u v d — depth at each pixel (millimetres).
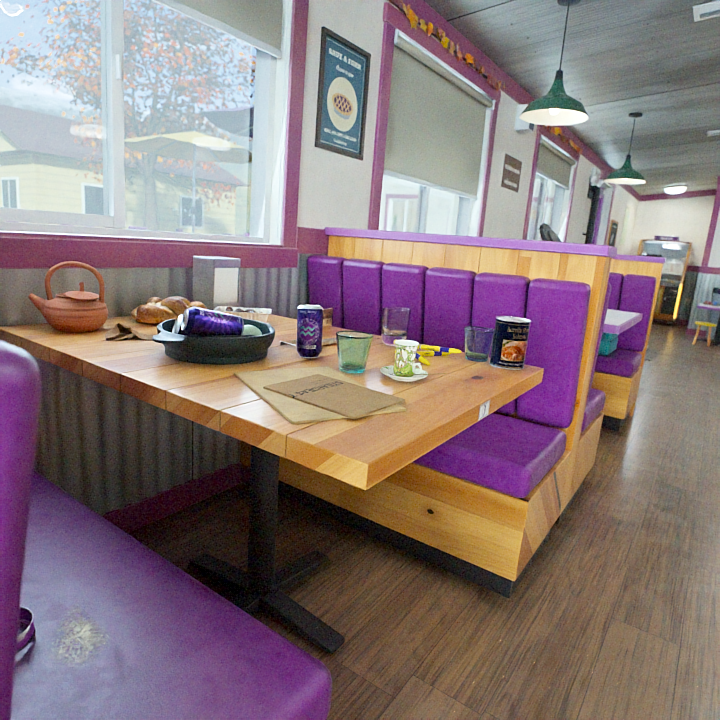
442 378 1126
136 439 1708
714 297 7493
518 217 4319
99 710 607
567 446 1832
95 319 1306
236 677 672
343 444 723
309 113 2093
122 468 1692
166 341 1044
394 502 1692
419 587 1586
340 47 2161
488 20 2795
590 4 2636
